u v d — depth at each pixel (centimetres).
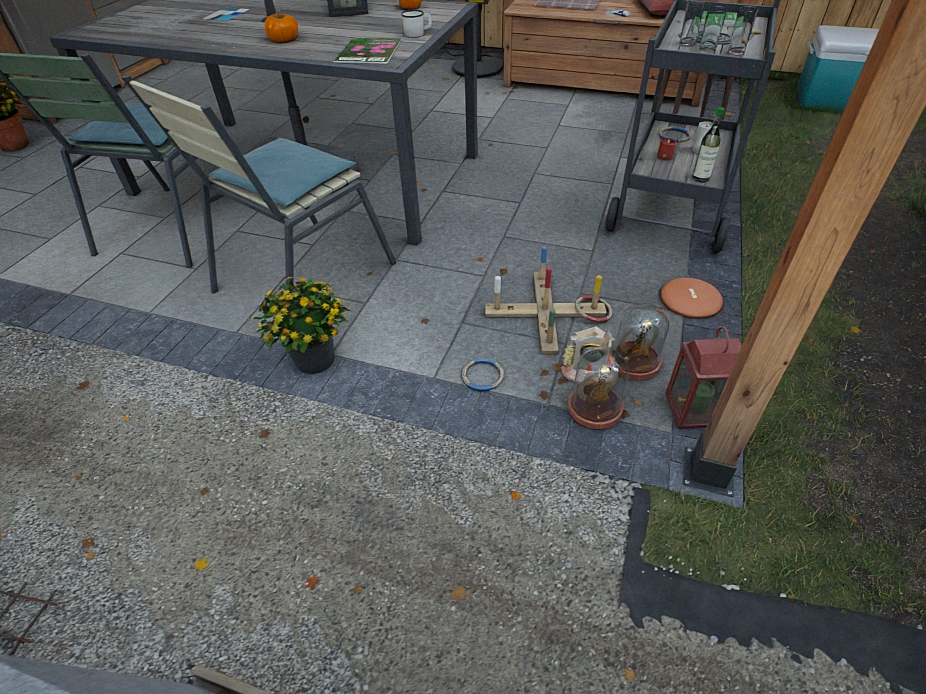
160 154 228.5
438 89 385.2
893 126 94.3
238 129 347.9
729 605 144.5
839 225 107.7
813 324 216.2
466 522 162.6
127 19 259.1
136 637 142.7
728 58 202.1
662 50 208.2
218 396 197.9
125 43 235.4
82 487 173.3
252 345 215.2
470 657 137.7
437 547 157.4
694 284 230.6
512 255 251.7
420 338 215.9
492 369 203.9
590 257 250.0
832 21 357.1
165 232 270.4
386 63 212.4
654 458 176.3
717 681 133.0
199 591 150.3
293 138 337.7
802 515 161.5
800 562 152.0
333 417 190.2
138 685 94.5
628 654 137.4
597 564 153.1
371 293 235.3
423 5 264.7
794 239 116.3
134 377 205.1
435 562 154.4
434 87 387.8
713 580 149.6
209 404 195.5
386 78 209.0
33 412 194.4
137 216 280.7
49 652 140.7
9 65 200.1
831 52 329.5
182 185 301.4
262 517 165.0
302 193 198.5
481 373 202.6
